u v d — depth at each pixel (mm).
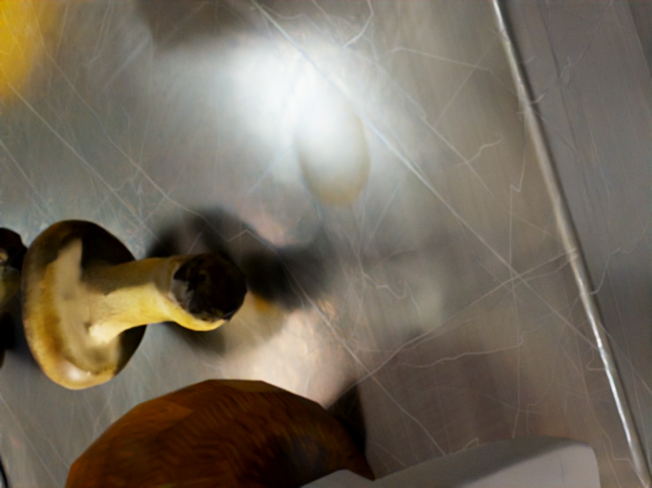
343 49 157
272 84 173
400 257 157
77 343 195
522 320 141
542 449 110
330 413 179
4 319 287
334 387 176
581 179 137
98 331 198
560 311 135
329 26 159
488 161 140
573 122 139
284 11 166
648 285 142
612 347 132
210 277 174
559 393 138
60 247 195
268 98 174
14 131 257
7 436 304
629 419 131
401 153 152
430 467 108
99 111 221
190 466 136
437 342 154
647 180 150
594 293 132
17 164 259
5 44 250
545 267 136
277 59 170
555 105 137
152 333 222
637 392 133
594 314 132
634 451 131
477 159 141
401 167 153
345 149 162
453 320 151
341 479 105
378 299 163
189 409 144
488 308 145
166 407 146
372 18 151
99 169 226
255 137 179
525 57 134
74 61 225
